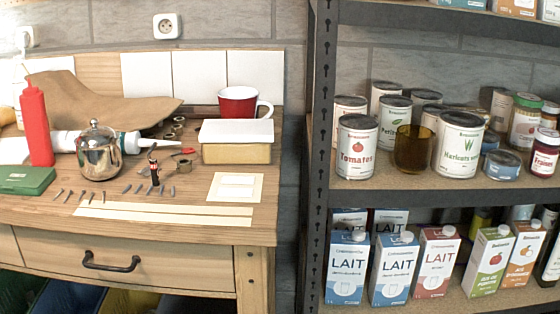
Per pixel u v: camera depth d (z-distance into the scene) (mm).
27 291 1329
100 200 704
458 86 1153
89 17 1088
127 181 770
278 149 913
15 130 995
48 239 716
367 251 931
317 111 742
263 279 733
